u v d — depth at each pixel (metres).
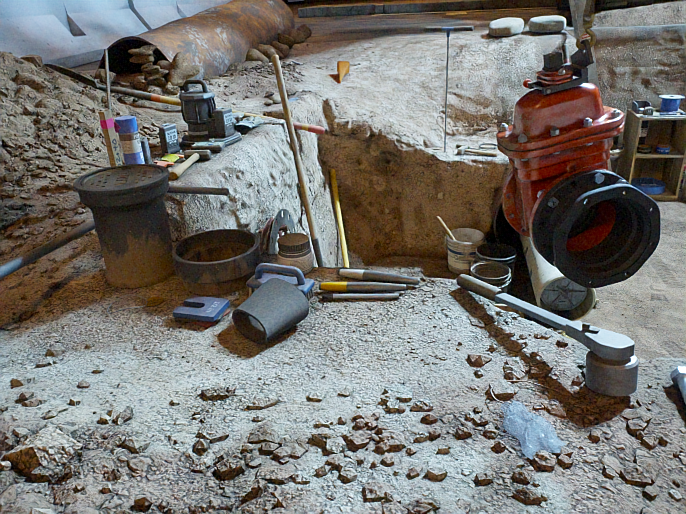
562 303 2.933
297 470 0.787
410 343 1.101
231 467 0.767
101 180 1.325
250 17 4.509
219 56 3.863
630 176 4.700
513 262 3.415
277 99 3.276
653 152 4.672
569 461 0.776
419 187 3.773
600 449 0.808
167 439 0.844
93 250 1.563
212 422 0.874
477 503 0.710
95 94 2.610
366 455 0.818
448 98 4.126
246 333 1.148
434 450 0.823
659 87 4.859
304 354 1.084
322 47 4.962
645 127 4.726
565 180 2.055
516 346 1.062
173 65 3.230
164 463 0.791
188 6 6.797
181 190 1.832
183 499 0.715
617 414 0.885
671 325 3.066
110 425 0.866
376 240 3.988
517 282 3.584
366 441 0.837
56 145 2.173
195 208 1.904
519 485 0.742
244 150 2.376
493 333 1.109
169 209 1.789
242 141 2.481
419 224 3.893
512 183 2.384
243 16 4.425
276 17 4.909
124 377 1.022
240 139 2.488
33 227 1.687
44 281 1.412
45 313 1.276
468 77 4.189
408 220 3.893
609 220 2.203
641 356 2.830
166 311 1.260
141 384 0.998
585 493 0.727
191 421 0.893
